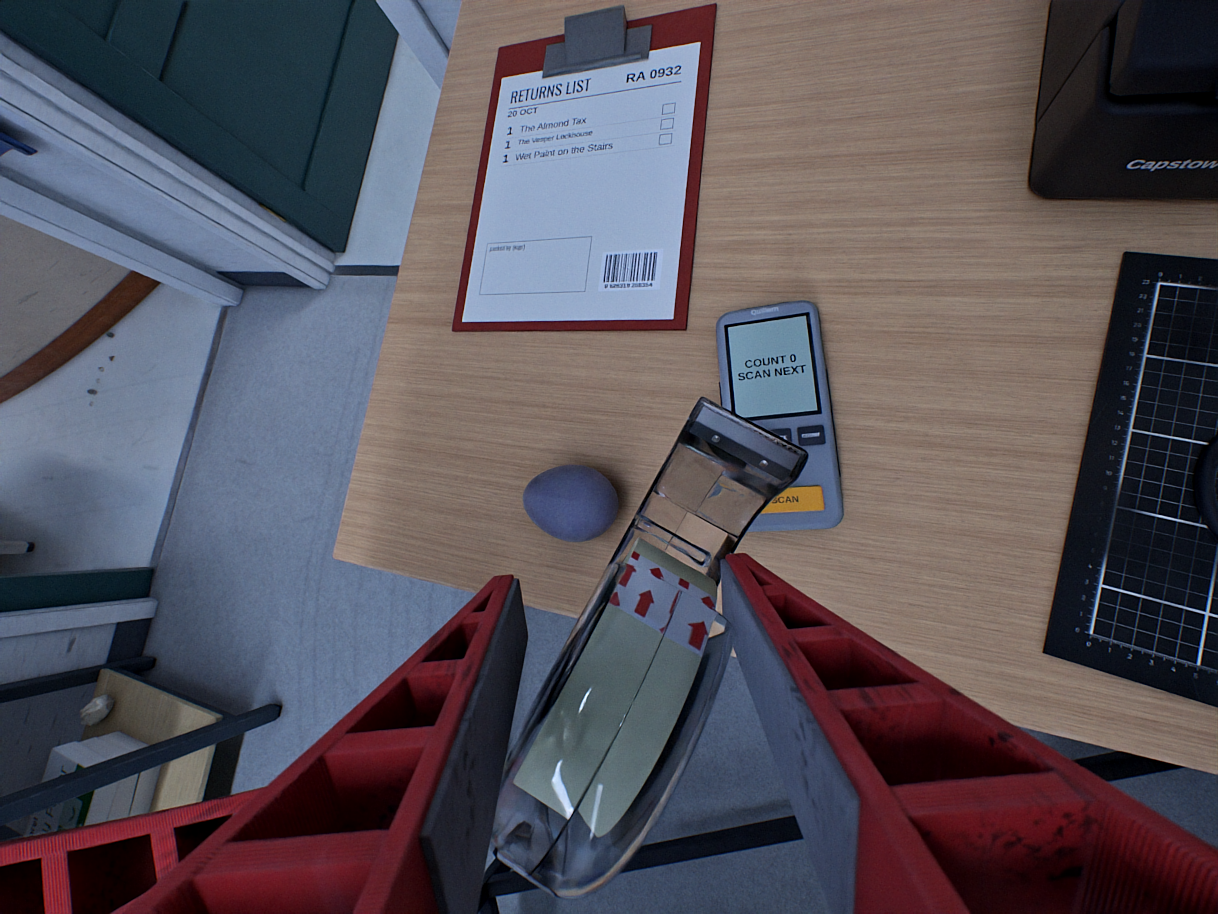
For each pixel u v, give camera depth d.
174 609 1.735
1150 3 0.250
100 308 2.030
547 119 0.491
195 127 1.308
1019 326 0.344
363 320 1.712
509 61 0.519
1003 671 0.314
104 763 1.135
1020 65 0.374
